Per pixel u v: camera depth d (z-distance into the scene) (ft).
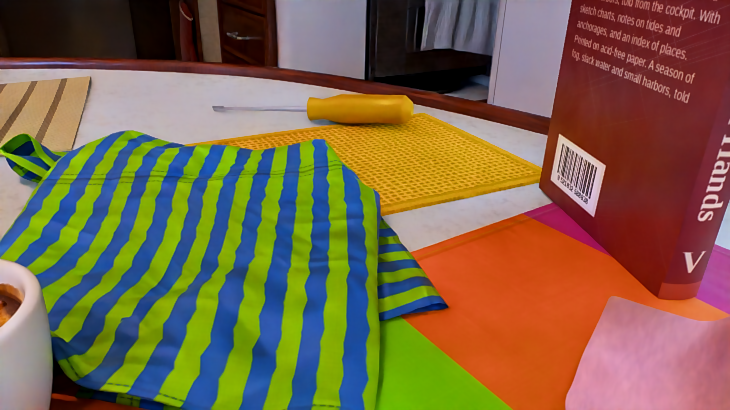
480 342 0.794
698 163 0.801
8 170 1.322
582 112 1.093
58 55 9.294
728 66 0.741
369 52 5.362
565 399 0.699
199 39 6.206
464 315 0.849
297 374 0.691
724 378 0.674
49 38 9.136
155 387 0.640
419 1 5.404
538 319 0.845
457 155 1.460
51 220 1.022
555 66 3.422
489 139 1.612
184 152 1.207
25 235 0.979
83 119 1.688
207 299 0.779
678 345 0.791
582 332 0.819
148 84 2.087
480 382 0.722
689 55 0.806
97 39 9.487
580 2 1.083
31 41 9.028
